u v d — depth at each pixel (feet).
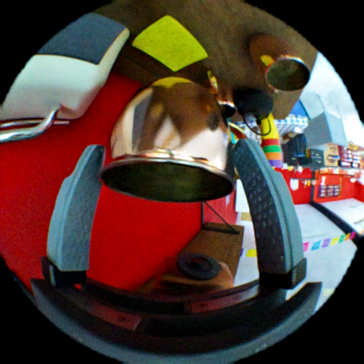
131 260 0.599
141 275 0.645
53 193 0.274
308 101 1.800
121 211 0.586
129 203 0.637
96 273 0.372
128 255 0.587
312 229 4.088
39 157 0.205
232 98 0.562
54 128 0.248
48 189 0.252
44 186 0.235
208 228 1.574
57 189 0.292
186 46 0.264
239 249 0.989
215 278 0.205
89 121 0.400
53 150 0.265
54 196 0.277
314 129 2.159
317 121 1.739
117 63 0.361
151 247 0.768
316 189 7.697
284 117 0.913
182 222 1.157
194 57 0.344
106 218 0.502
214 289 0.180
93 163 0.167
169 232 0.966
